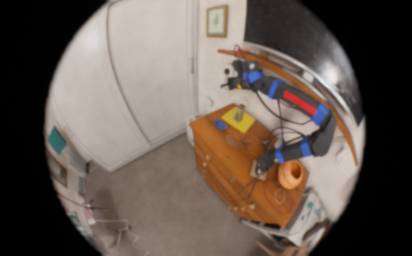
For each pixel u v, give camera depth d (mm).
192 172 1281
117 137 927
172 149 1494
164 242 607
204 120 688
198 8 469
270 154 338
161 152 1449
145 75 783
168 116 1316
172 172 1263
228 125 665
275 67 259
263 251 427
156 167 1288
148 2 213
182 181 1192
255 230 719
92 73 361
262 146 561
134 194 980
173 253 502
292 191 354
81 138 520
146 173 1211
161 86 979
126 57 537
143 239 560
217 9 376
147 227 710
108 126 771
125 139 1028
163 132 1440
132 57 577
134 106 909
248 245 572
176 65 914
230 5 298
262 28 233
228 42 565
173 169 1292
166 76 936
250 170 466
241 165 486
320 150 132
